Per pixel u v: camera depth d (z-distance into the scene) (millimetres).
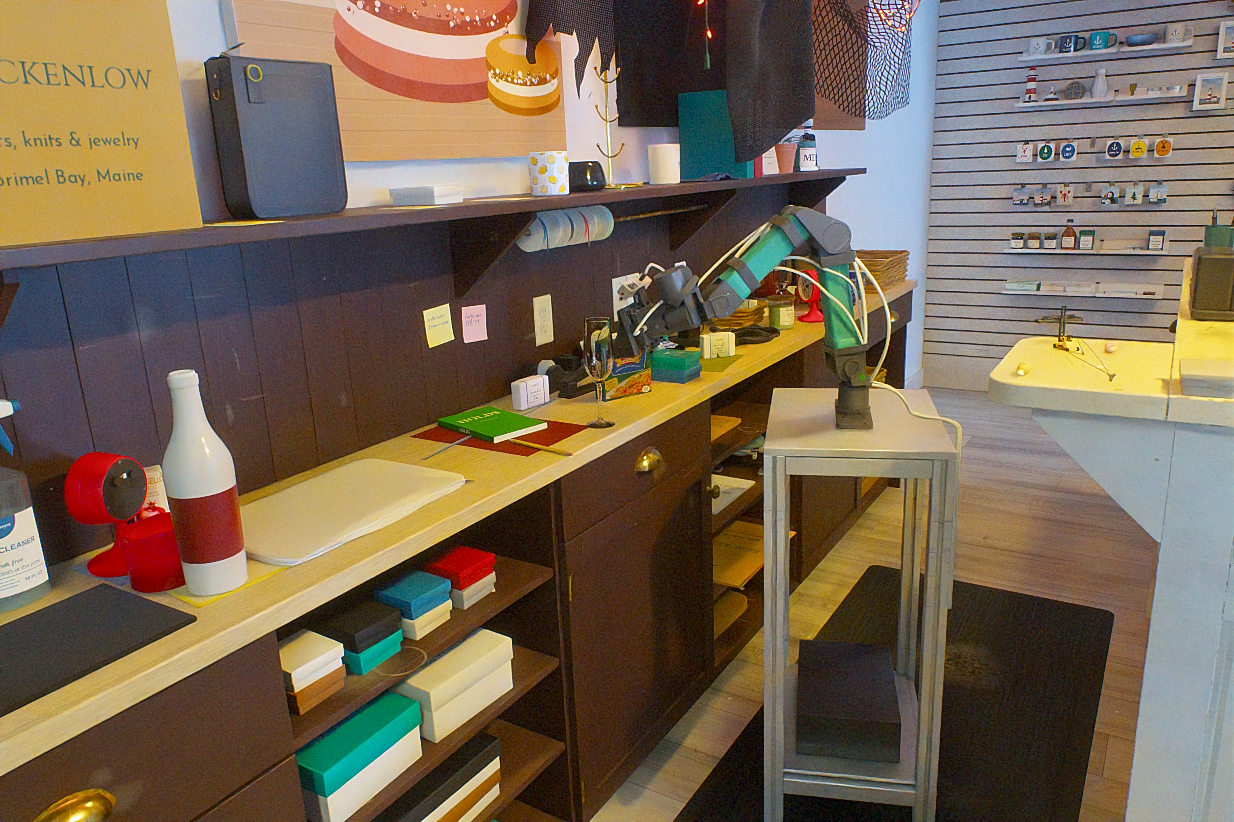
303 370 1568
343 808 1311
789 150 2892
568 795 1809
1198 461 1227
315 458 1610
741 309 2727
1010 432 4525
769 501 1712
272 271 1493
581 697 1764
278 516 1350
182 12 1322
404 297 1754
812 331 2643
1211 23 4317
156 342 1336
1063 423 1307
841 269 1752
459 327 1897
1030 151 4823
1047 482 3835
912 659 2186
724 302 1723
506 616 1776
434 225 1803
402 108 1663
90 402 1263
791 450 1676
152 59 1089
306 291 1555
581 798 1807
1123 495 1288
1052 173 4836
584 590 1732
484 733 1618
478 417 1841
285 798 1164
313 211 1406
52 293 1206
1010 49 4796
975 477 3931
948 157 5094
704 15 2650
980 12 4843
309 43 1477
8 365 1169
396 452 1679
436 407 1863
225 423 1448
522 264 2056
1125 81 4559
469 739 1603
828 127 3613
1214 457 1215
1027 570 3051
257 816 1129
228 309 1431
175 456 1079
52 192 1005
